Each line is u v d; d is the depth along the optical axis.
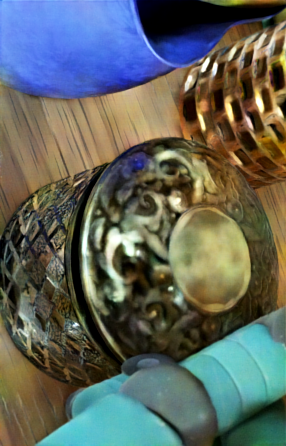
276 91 0.347
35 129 0.343
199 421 0.164
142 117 0.381
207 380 0.170
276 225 0.426
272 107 0.351
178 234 0.275
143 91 0.384
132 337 0.265
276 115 0.351
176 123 0.394
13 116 0.338
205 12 0.319
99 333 0.266
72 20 0.256
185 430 0.163
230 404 0.170
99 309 0.262
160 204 0.275
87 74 0.279
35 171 0.340
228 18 0.288
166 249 0.272
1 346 0.317
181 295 0.272
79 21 0.255
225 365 0.173
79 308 0.274
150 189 0.275
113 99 0.372
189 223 0.279
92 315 0.264
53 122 0.350
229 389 0.170
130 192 0.272
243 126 0.366
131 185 0.273
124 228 0.267
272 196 0.428
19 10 0.262
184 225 0.277
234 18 0.277
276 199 0.429
